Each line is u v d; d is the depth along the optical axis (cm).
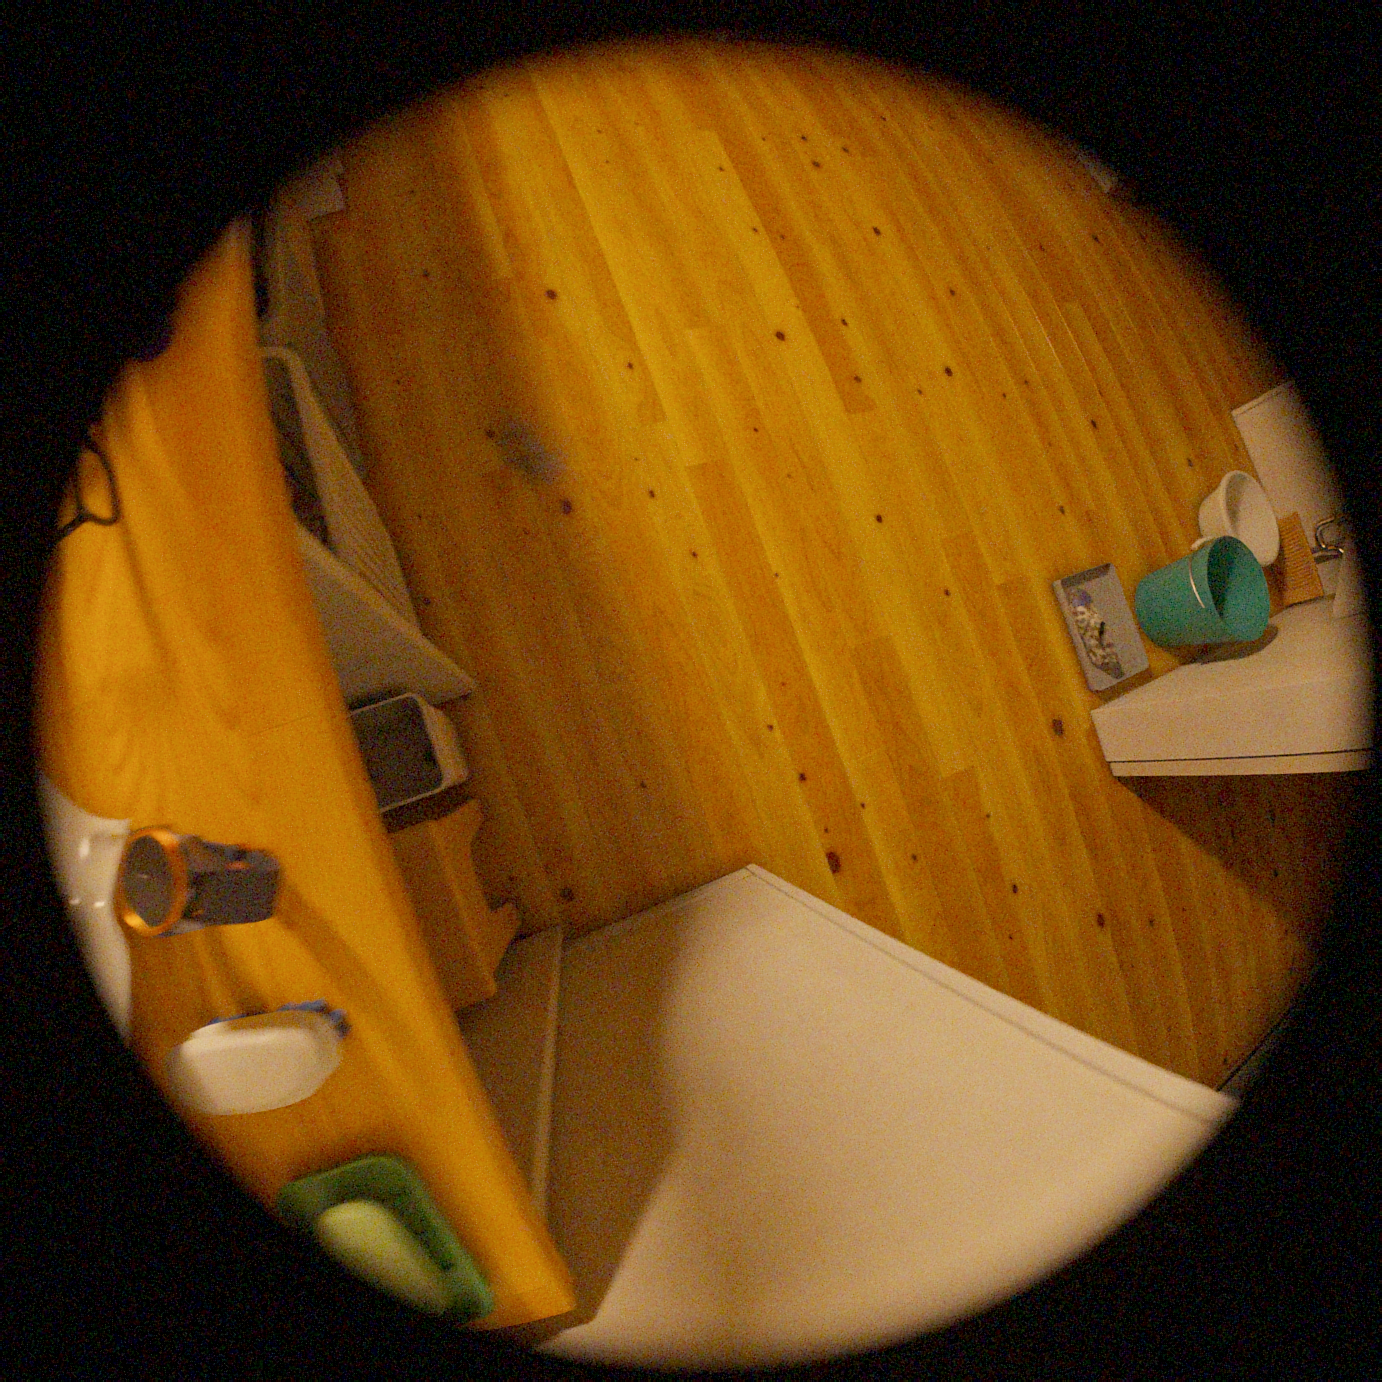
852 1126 39.5
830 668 127.5
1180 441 162.3
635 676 118.3
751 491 128.4
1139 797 142.2
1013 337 151.4
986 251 154.1
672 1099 50.5
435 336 117.4
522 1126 45.6
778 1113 43.9
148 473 27.9
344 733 30.5
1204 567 125.9
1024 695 137.6
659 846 115.4
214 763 27.4
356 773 30.3
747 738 121.8
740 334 132.6
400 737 106.9
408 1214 26.3
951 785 130.6
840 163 147.0
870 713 128.3
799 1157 38.2
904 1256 27.3
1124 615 146.7
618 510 121.5
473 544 114.4
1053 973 131.2
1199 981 141.3
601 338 125.2
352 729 89.5
